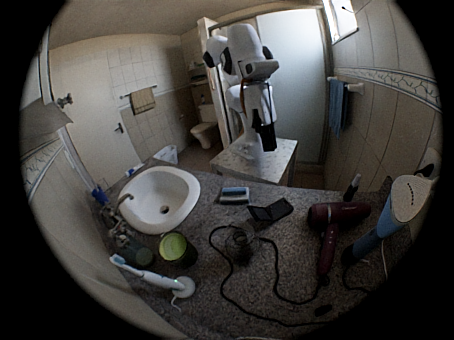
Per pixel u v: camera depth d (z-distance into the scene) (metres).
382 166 0.306
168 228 0.373
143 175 0.692
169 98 2.377
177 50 2.364
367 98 0.442
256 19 1.054
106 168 1.235
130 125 1.722
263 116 0.301
